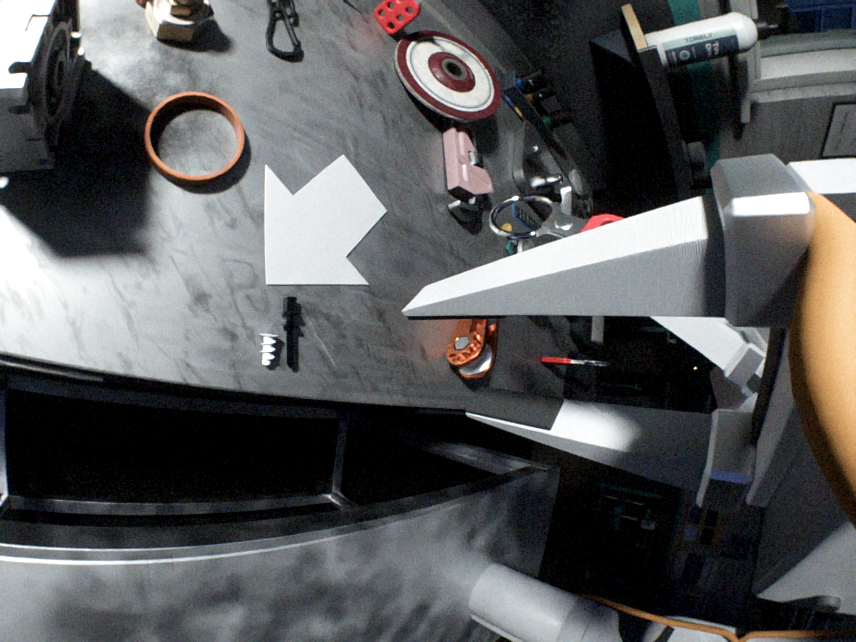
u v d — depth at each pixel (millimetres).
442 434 1712
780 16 157
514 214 481
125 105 149
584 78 471
